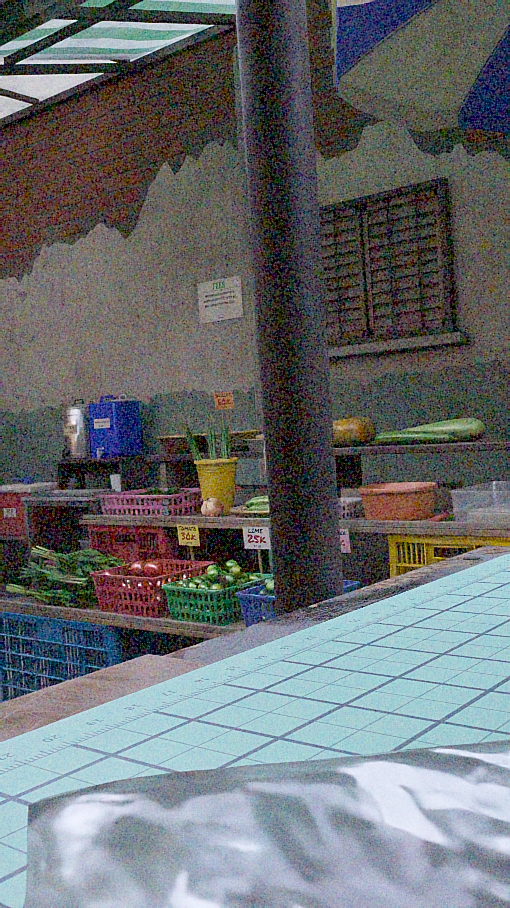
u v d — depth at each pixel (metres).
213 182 4.725
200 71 4.727
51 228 5.562
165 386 5.040
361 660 0.255
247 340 4.651
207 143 4.732
